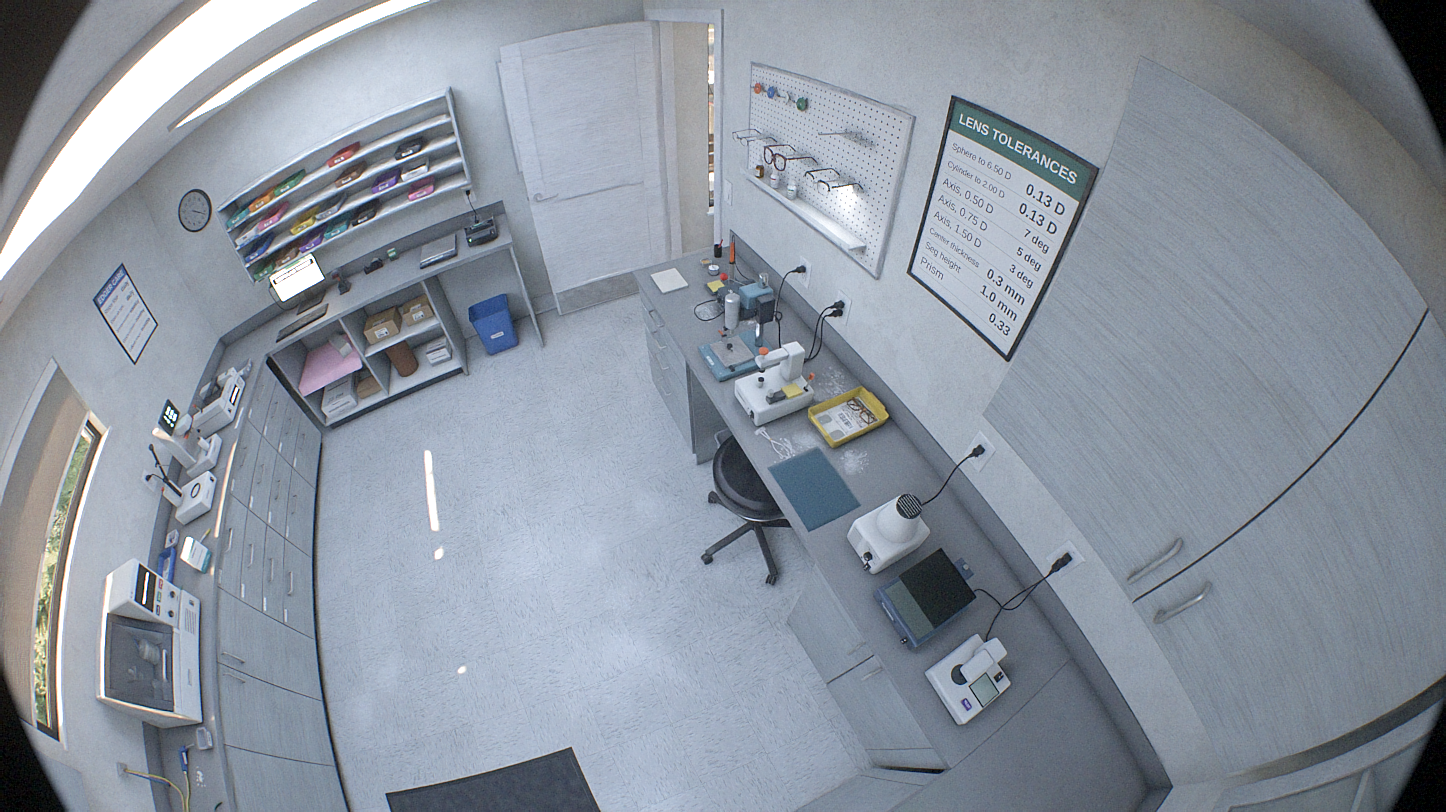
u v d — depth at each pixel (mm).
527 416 2783
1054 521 1068
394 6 995
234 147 1275
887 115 1072
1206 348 380
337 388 2624
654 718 1752
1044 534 1114
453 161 2110
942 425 1410
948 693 1005
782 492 1452
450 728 1615
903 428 1596
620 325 3322
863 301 1561
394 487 2418
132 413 976
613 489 2476
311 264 2043
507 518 2339
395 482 2441
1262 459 322
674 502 2436
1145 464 522
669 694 1824
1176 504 475
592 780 1553
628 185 2863
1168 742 692
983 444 1254
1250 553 347
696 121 2867
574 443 2661
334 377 2382
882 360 1588
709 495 2353
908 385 1504
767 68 1419
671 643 1973
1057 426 677
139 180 811
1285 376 269
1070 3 467
